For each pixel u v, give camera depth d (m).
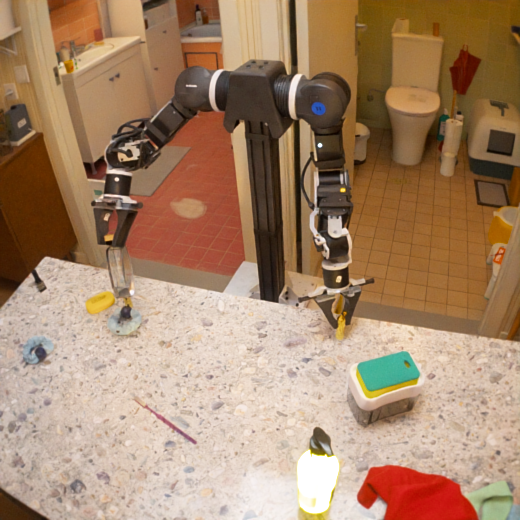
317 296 1.002
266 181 1.158
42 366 1.034
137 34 3.475
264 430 0.892
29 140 1.889
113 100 3.202
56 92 1.836
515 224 1.527
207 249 2.481
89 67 2.844
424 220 2.568
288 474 0.812
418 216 2.601
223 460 0.842
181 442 0.876
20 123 1.830
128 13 3.368
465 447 0.814
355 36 2.117
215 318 1.139
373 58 3.191
